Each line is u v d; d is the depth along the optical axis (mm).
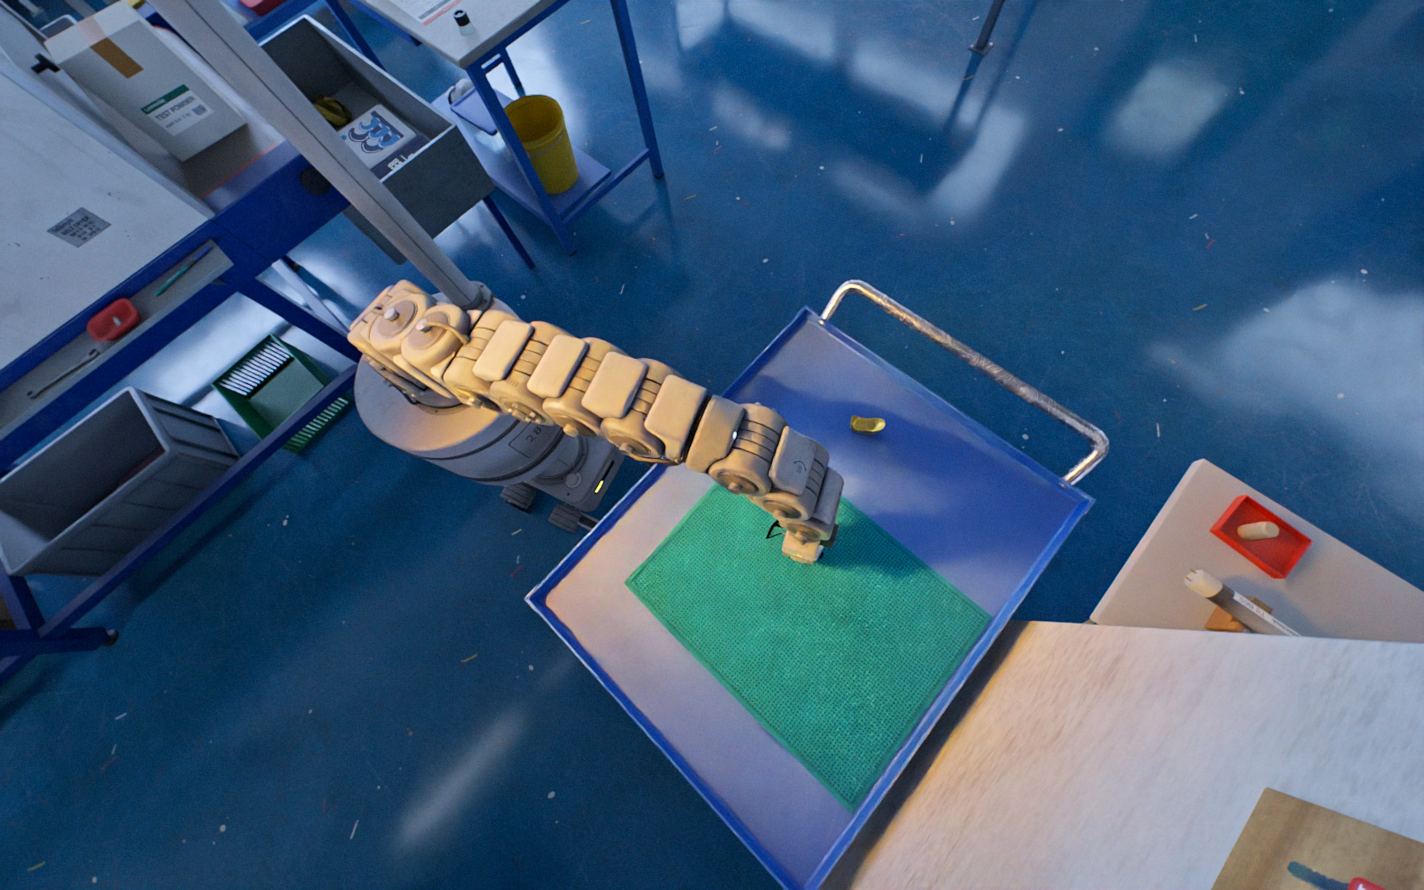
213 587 1732
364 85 1895
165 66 1132
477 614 1618
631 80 1794
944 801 635
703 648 793
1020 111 2137
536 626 1588
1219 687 420
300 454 1881
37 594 1783
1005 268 1880
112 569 1571
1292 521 635
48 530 1697
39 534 1663
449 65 2596
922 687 747
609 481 1409
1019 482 840
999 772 584
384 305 617
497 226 2183
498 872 1373
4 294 999
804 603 803
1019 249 1902
